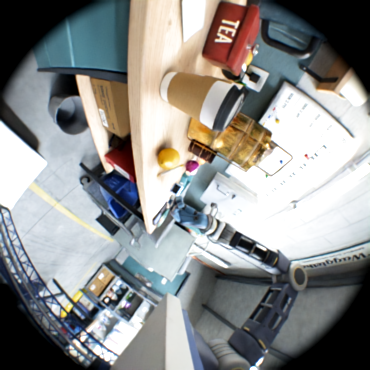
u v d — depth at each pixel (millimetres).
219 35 120
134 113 151
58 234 911
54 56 161
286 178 537
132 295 2363
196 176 929
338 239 513
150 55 93
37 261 712
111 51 117
